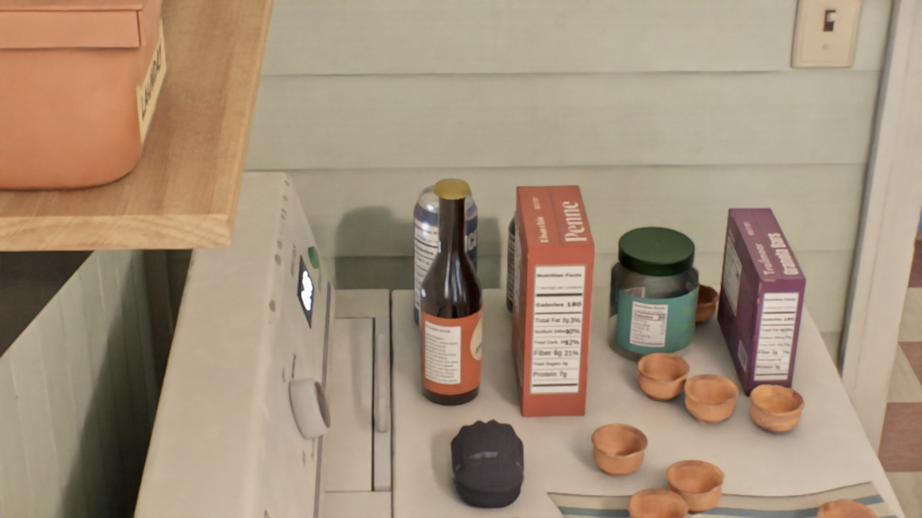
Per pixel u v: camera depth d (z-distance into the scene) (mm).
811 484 1407
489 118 1714
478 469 1357
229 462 1180
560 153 1736
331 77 1685
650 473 1419
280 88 1688
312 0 1639
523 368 1467
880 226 1781
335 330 1631
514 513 1366
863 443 1463
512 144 1729
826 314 1858
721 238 1799
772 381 1521
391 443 1465
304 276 1544
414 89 1695
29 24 739
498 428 1399
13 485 1141
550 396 1484
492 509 1371
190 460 1182
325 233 1774
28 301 899
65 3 737
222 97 916
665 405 1515
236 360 1305
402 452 1443
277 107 1697
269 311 1379
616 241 1795
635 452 1430
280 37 1656
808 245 1808
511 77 1694
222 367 1295
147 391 1765
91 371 1445
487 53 1674
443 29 1660
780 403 1497
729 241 1590
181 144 858
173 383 1273
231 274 1432
